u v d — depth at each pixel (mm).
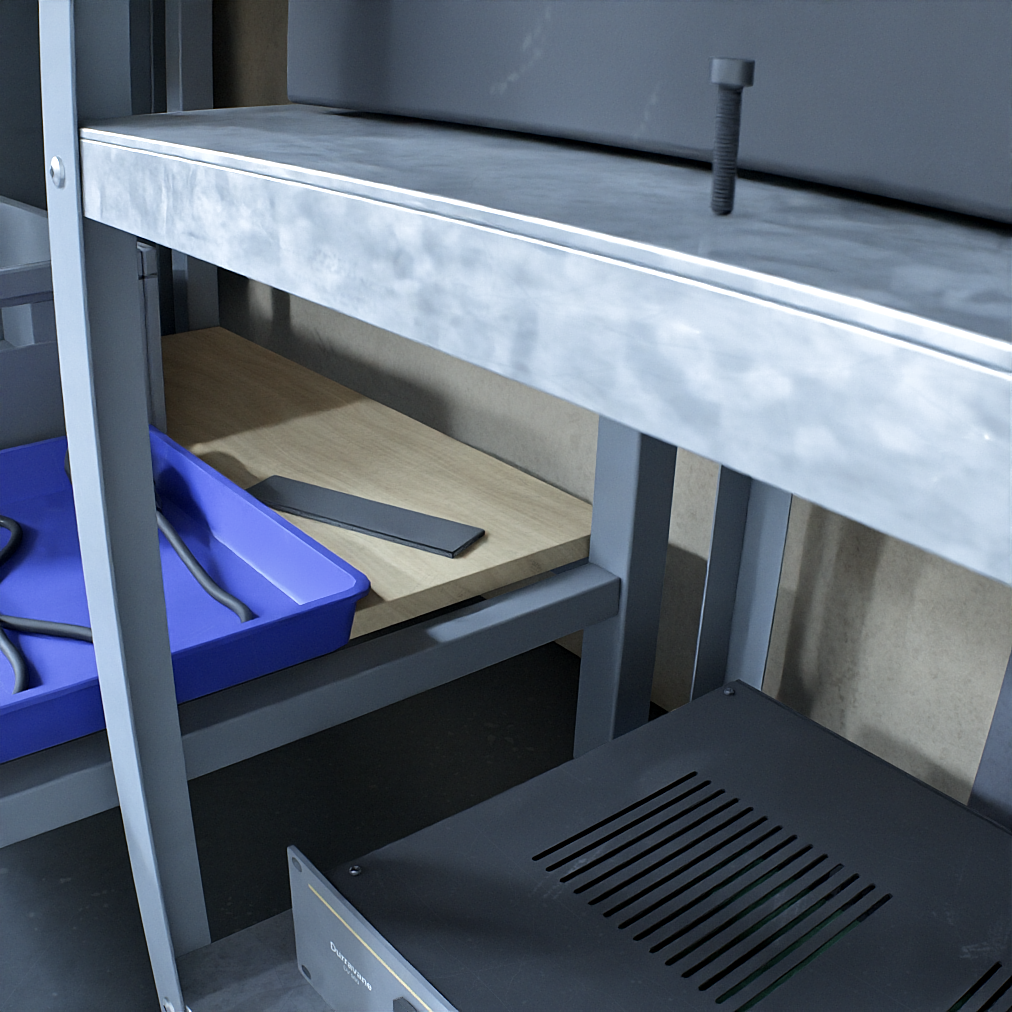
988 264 186
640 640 810
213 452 919
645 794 587
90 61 397
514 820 564
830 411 161
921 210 242
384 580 726
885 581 774
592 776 600
